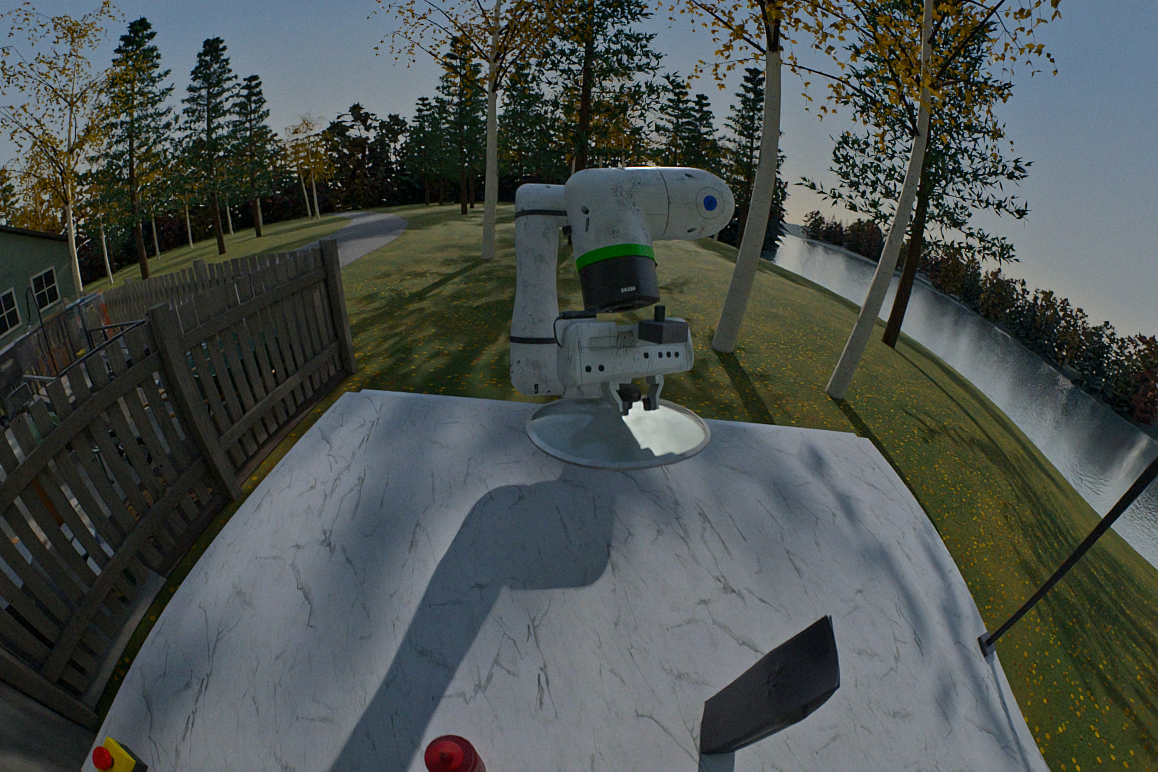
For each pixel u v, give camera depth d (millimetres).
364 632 535
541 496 829
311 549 667
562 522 765
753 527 739
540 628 564
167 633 436
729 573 642
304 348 2712
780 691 277
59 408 790
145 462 1328
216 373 1833
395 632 542
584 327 429
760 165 2917
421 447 964
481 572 656
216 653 441
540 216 784
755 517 763
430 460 922
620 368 448
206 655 431
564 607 598
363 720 410
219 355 1837
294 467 870
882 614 496
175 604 493
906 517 706
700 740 387
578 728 423
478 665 506
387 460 914
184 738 287
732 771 334
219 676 408
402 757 372
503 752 392
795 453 964
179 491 1532
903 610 486
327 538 695
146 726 266
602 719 433
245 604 537
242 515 717
